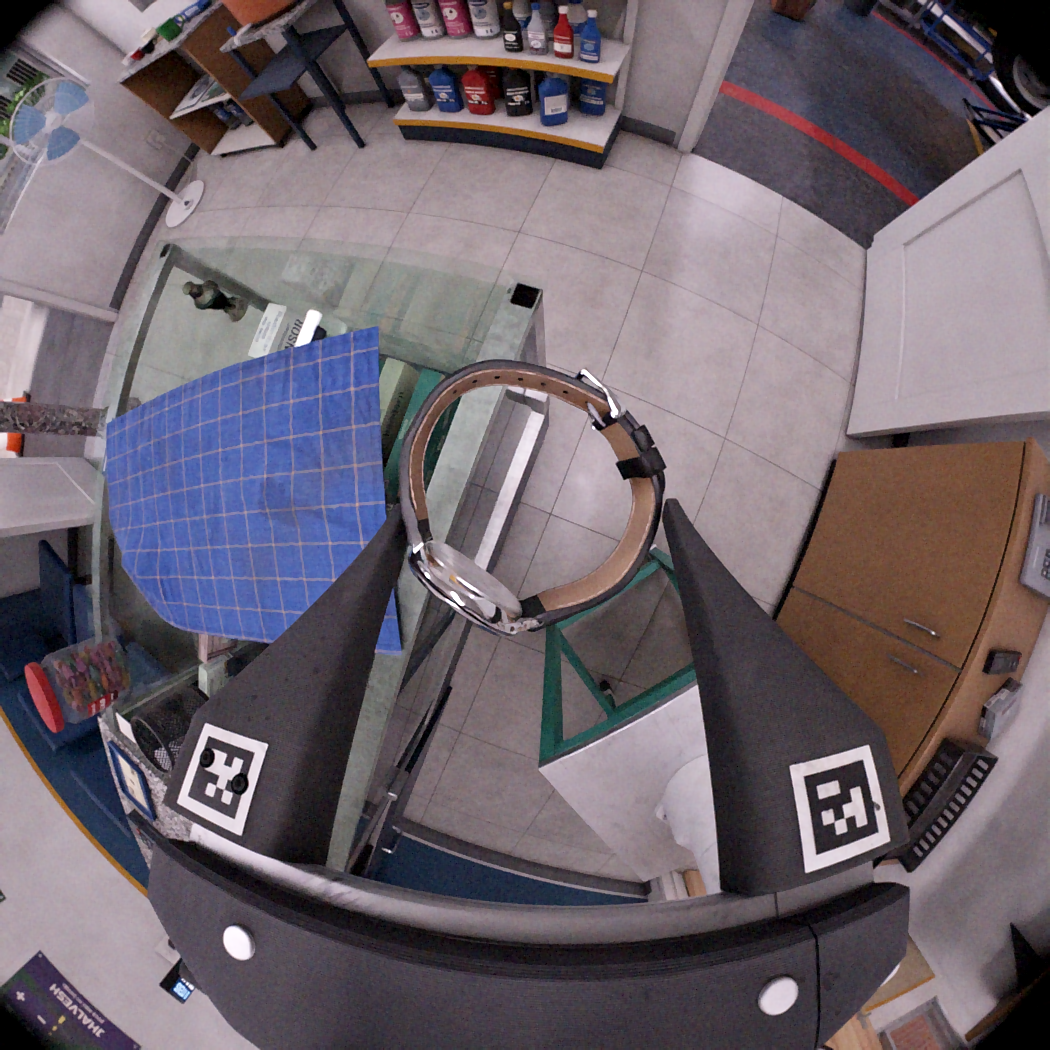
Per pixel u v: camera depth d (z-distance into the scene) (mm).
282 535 330
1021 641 336
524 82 750
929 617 513
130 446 348
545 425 951
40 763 612
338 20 555
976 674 363
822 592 919
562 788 491
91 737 898
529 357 434
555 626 1043
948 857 303
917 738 426
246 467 326
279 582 337
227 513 336
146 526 353
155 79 501
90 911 338
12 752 534
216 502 337
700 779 429
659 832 486
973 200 335
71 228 773
